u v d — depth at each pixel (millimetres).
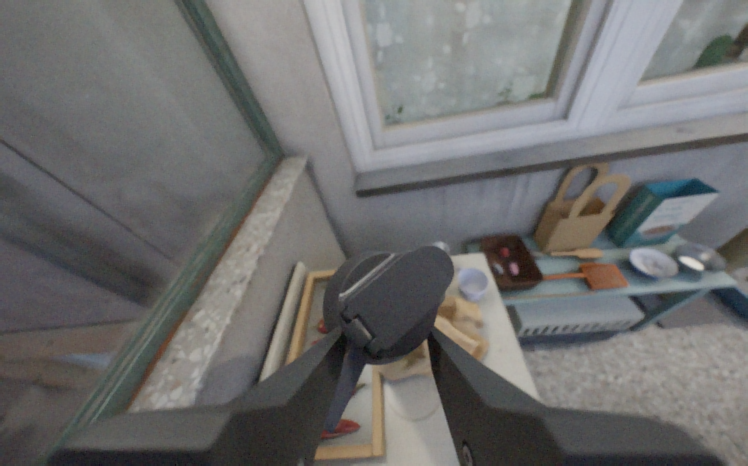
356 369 117
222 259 442
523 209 920
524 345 1130
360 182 812
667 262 805
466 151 783
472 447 69
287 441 62
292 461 65
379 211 919
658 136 703
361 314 84
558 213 916
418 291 90
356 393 424
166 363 315
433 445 359
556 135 746
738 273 1158
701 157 761
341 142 709
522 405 61
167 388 291
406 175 792
